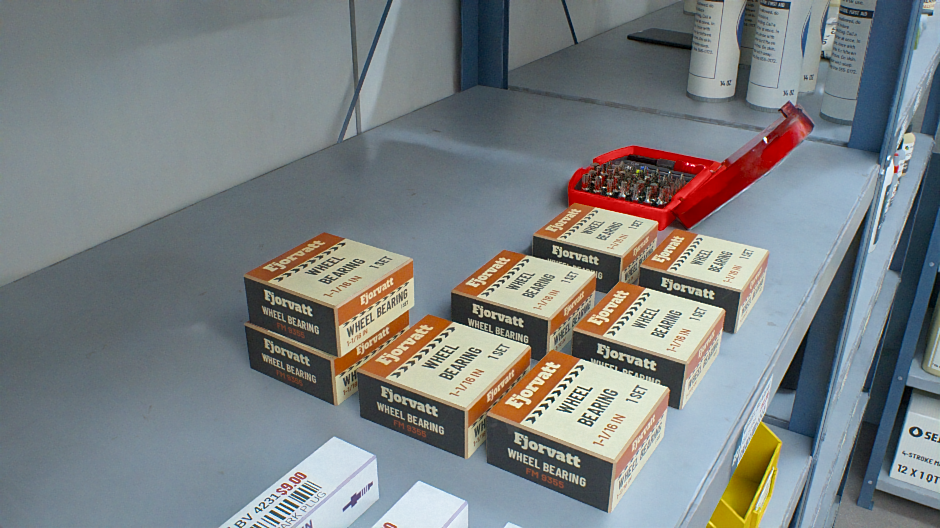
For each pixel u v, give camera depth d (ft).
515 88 3.274
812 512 4.398
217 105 2.263
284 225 2.090
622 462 1.177
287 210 2.175
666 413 1.407
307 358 1.411
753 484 2.856
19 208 1.844
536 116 2.916
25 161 1.829
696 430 1.366
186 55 2.134
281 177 2.387
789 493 2.834
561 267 1.671
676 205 2.068
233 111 2.317
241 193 2.279
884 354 9.232
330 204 2.210
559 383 1.317
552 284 1.609
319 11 2.511
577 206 1.949
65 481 1.249
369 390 1.352
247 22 2.281
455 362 1.370
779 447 2.737
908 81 3.395
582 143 2.658
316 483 1.130
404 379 1.324
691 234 1.812
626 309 1.524
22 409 1.408
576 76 3.414
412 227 2.080
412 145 2.637
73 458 1.297
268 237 2.027
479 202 2.224
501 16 3.124
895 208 5.059
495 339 1.430
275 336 1.441
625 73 3.463
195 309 1.715
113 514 1.189
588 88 3.249
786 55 2.878
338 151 2.586
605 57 3.718
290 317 1.401
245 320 1.677
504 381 1.349
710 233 2.053
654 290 1.586
